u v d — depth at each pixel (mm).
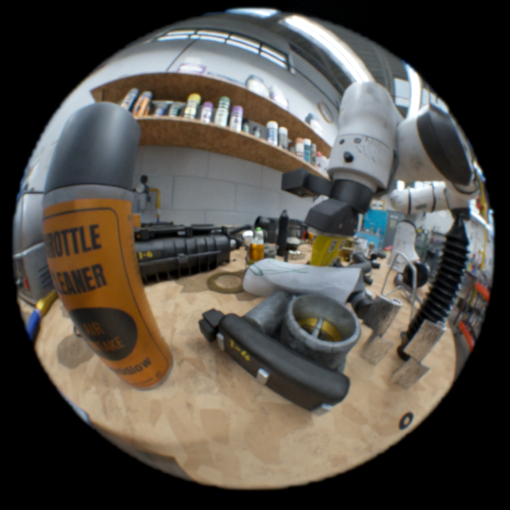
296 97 751
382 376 50
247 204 850
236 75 440
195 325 138
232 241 494
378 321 79
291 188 184
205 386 68
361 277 134
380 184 90
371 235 1818
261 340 76
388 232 3245
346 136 89
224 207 774
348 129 84
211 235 311
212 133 437
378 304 82
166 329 120
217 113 393
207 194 697
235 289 233
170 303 169
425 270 158
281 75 571
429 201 175
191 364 86
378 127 59
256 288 201
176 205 622
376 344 74
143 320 59
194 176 626
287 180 185
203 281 253
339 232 126
